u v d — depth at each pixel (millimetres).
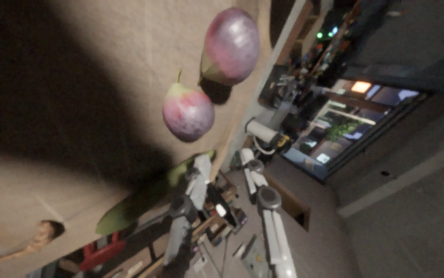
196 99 79
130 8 60
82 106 70
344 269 1785
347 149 5945
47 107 61
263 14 115
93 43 59
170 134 127
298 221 3828
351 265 1885
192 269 1217
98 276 973
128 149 106
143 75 81
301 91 2683
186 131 84
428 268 1294
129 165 116
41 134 65
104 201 121
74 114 70
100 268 1013
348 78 3828
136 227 1356
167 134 125
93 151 88
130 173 123
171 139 132
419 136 2837
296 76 2014
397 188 2312
